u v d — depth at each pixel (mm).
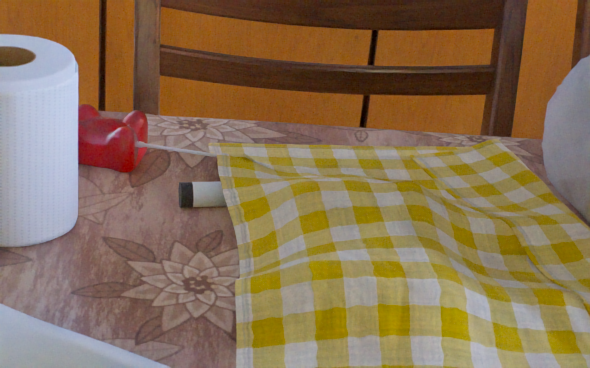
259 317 654
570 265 764
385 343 643
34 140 695
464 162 917
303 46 1733
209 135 927
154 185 831
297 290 659
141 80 1081
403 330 647
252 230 761
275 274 674
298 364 631
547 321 686
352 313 650
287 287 662
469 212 803
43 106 689
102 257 727
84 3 1674
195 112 1773
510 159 911
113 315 666
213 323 668
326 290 657
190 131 931
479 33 1744
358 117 1798
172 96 1757
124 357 577
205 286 706
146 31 1073
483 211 820
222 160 838
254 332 649
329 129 962
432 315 653
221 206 806
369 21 1150
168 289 699
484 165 911
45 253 725
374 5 1142
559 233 788
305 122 1795
